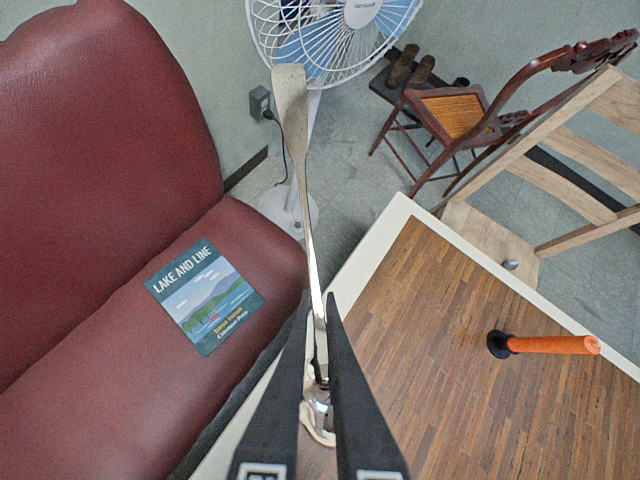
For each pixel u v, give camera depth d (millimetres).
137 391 610
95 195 502
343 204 1422
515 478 417
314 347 177
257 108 990
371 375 429
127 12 419
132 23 426
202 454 919
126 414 586
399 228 550
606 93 594
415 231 552
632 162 1582
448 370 458
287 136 200
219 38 709
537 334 521
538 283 1498
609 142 1578
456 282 527
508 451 429
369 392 108
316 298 190
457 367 463
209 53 713
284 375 112
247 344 706
